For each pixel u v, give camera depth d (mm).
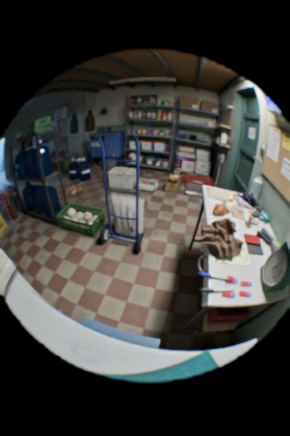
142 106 2846
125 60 1012
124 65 1146
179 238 1803
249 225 797
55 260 1402
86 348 235
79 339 255
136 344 284
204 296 567
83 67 908
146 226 1957
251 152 1410
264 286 457
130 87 2768
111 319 991
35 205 2073
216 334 849
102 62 930
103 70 1337
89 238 1727
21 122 3328
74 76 1213
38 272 1227
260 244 668
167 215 2167
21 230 1695
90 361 195
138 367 206
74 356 192
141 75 1772
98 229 1829
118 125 3492
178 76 1775
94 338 270
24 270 1187
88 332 282
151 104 2694
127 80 1955
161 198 2545
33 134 1097
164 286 1286
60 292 1111
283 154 609
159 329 943
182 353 246
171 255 1590
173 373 178
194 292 1228
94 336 276
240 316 703
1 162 4806
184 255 1592
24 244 1496
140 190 2745
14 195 2057
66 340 237
